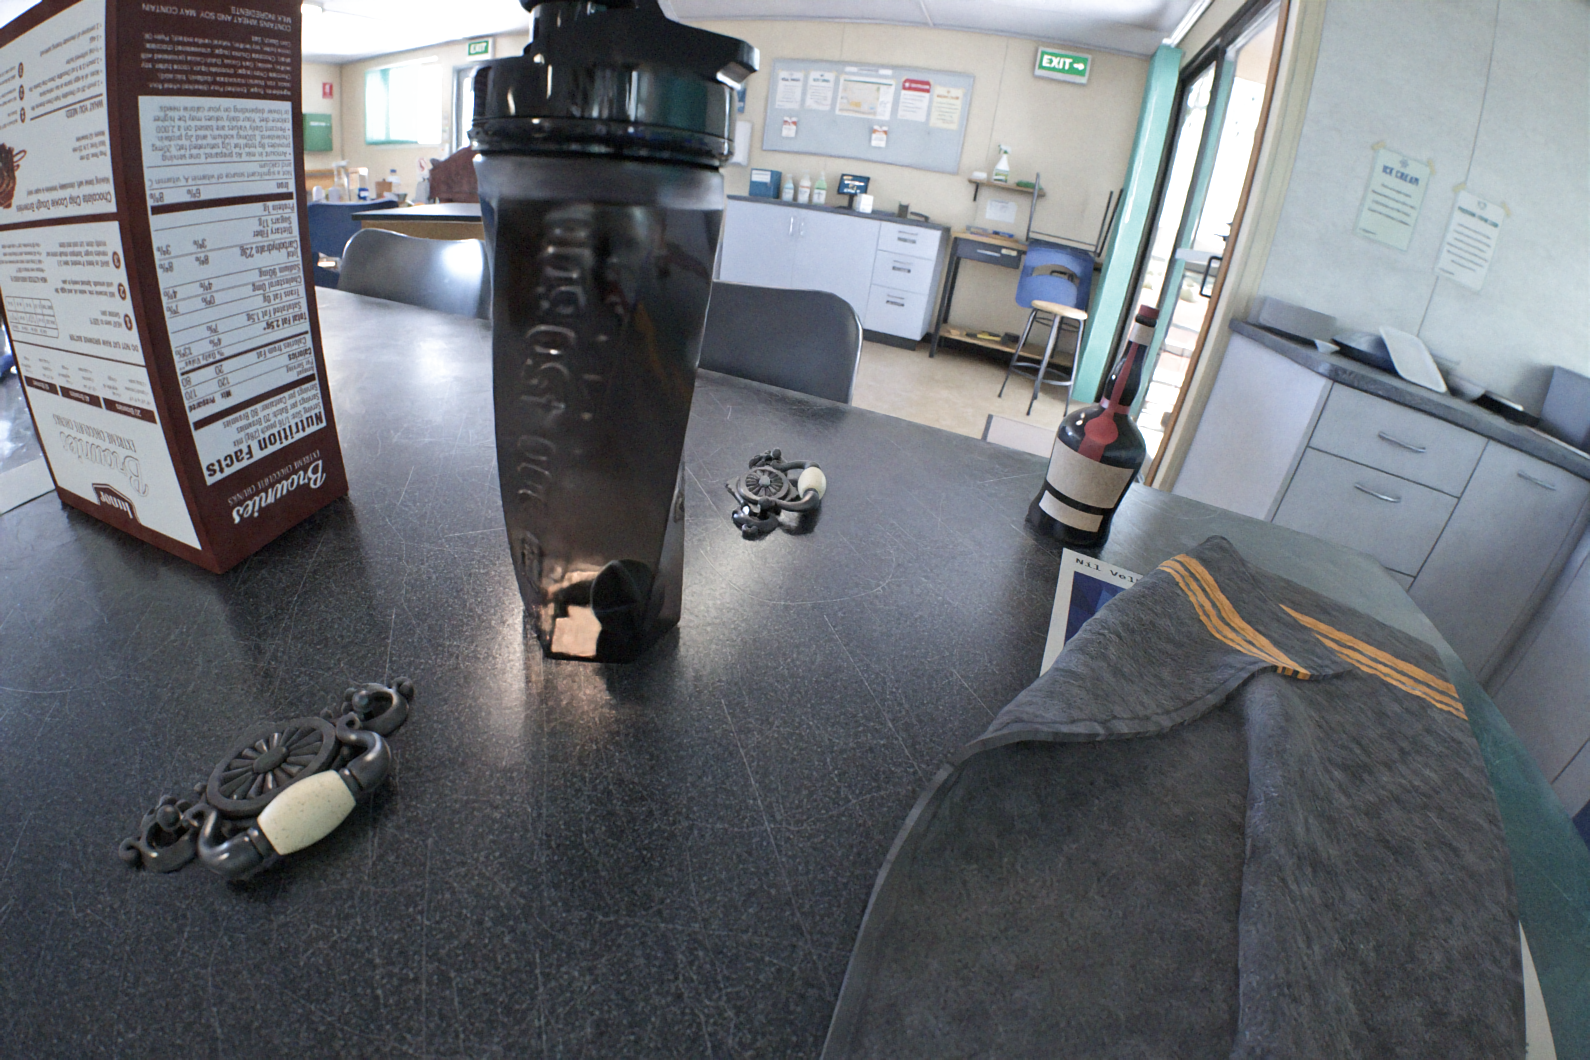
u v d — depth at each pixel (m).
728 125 0.171
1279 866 0.154
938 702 0.246
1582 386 1.046
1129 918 0.154
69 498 0.255
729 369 0.740
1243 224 1.584
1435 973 0.116
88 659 0.175
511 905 0.147
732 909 0.157
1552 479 0.867
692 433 0.475
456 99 5.325
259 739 0.168
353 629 0.233
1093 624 0.276
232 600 0.230
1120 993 0.132
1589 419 1.015
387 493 0.335
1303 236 1.473
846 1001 0.132
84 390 0.210
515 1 3.802
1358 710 0.243
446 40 4.970
